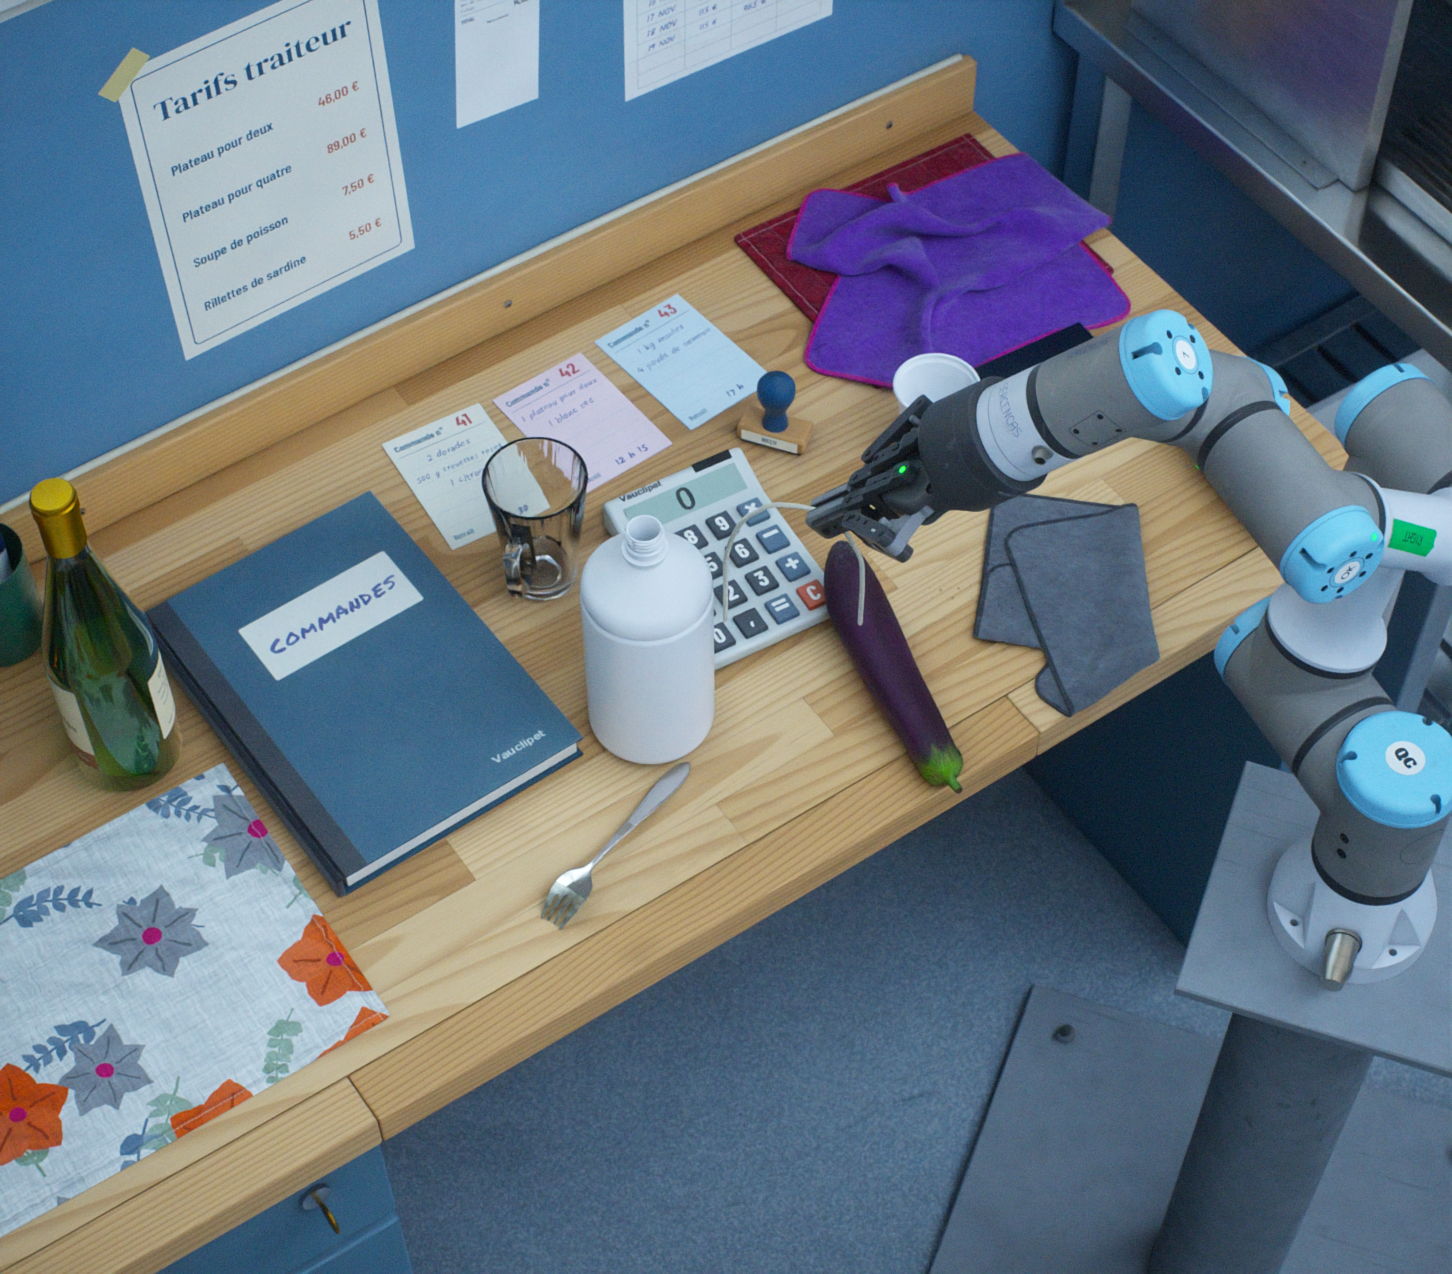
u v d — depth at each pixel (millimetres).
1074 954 2765
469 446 2131
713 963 2757
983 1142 2614
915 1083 2671
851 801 1923
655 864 1889
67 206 1848
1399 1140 2612
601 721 1913
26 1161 1735
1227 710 2463
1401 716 1828
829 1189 2597
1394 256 2164
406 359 2159
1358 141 2173
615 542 1835
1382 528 1548
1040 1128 2623
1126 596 2018
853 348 2192
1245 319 3003
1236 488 1546
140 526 2080
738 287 2246
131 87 1808
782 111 2257
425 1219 2573
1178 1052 2676
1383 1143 2610
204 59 1831
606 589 1810
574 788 1929
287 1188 1750
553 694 1981
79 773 1933
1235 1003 1921
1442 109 2276
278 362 2096
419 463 2120
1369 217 2193
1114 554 2052
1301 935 1931
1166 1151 2607
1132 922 2789
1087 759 2763
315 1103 1768
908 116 2336
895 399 2167
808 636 2016
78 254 1886
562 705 1975
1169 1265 2434
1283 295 3019
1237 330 3010
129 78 1800
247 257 1993
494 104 2040
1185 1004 2727
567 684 1987
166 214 1911
